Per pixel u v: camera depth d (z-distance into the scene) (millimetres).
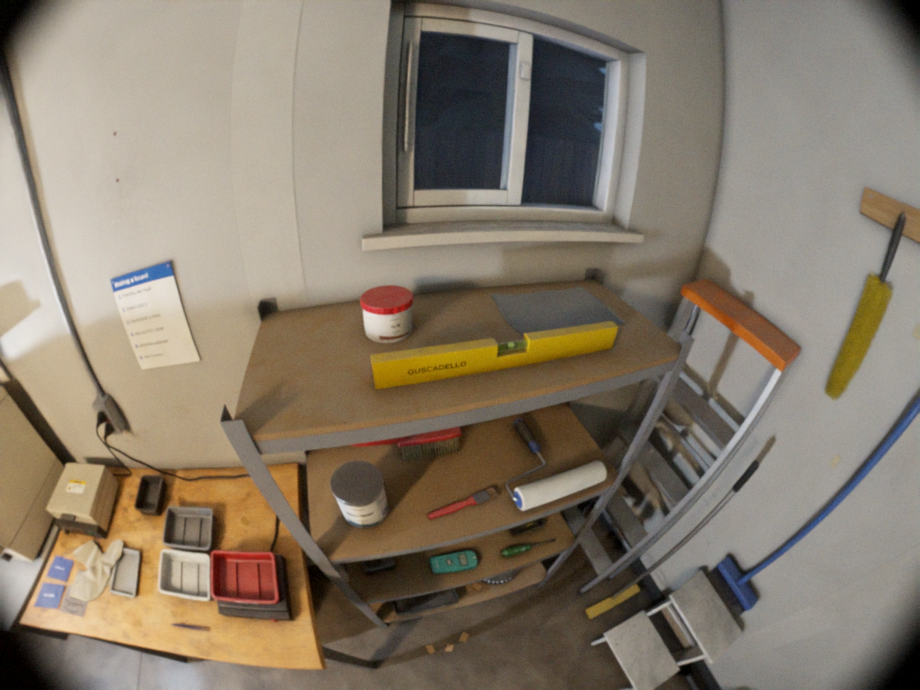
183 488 687
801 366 614
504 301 706
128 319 492
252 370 475
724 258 864
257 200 513
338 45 408
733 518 821
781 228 625
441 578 910
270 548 611
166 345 564
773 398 718
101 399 512
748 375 817
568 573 1366
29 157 184
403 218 689
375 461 834
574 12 460
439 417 450
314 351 530
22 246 248
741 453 832
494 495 760
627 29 496
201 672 576
